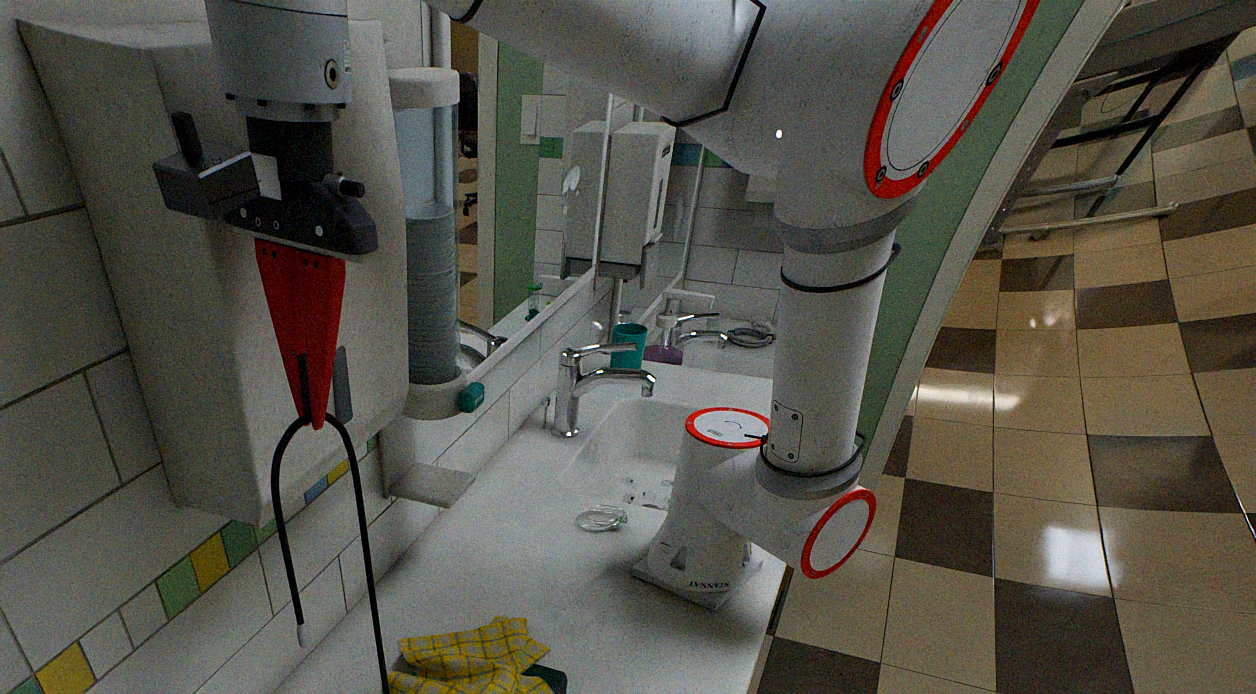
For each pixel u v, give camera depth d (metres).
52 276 0.575
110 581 0.706
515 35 0.610
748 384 1.681
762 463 0.923
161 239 0.570
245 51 0.444
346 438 0.646
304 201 0.496
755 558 1.178
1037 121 2.057
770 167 0.702
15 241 0.545
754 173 0.733
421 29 0.901
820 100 0.633
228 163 0.449
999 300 4.494
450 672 0.995
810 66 0.637
